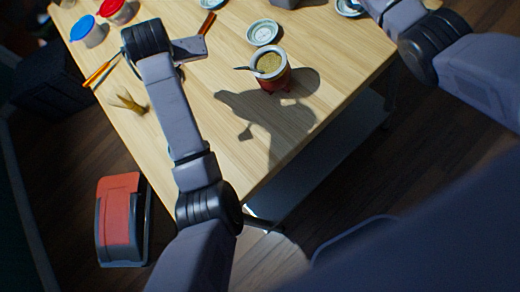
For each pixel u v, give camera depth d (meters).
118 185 1.251
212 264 0.355
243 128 0.752
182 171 0.462
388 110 1.270
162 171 0.779
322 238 1.414
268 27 0.833
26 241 1.812
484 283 0.094
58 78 1.883
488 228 0.100
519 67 0.254
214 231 0.398
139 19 1.043
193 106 0.824
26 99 1.956
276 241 1.472
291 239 1.454
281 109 0.739
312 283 0.112
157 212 1.332
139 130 0.853
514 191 0.101
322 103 0.712
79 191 1.969
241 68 0.608
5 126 2.508
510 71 0.259
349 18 0.776
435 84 0.426
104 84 0.973
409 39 0.410
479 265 0.097
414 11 0.438
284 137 0.710
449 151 1.378
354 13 0.765
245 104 0.776
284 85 0.700
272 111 0.745
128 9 1.089
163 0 1.041
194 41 0.580
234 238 0.455
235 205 0.486
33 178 2.168
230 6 0.923
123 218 1.189
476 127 1.376
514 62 0.263
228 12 0.916
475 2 1.601
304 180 1.283
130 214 1.178
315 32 0.791
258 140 0.728
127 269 1.657
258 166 0.703
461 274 0.097
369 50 0.725
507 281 0.092
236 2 0.922
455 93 0.389
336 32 0.772
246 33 0.830
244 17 0.888
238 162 0.722
